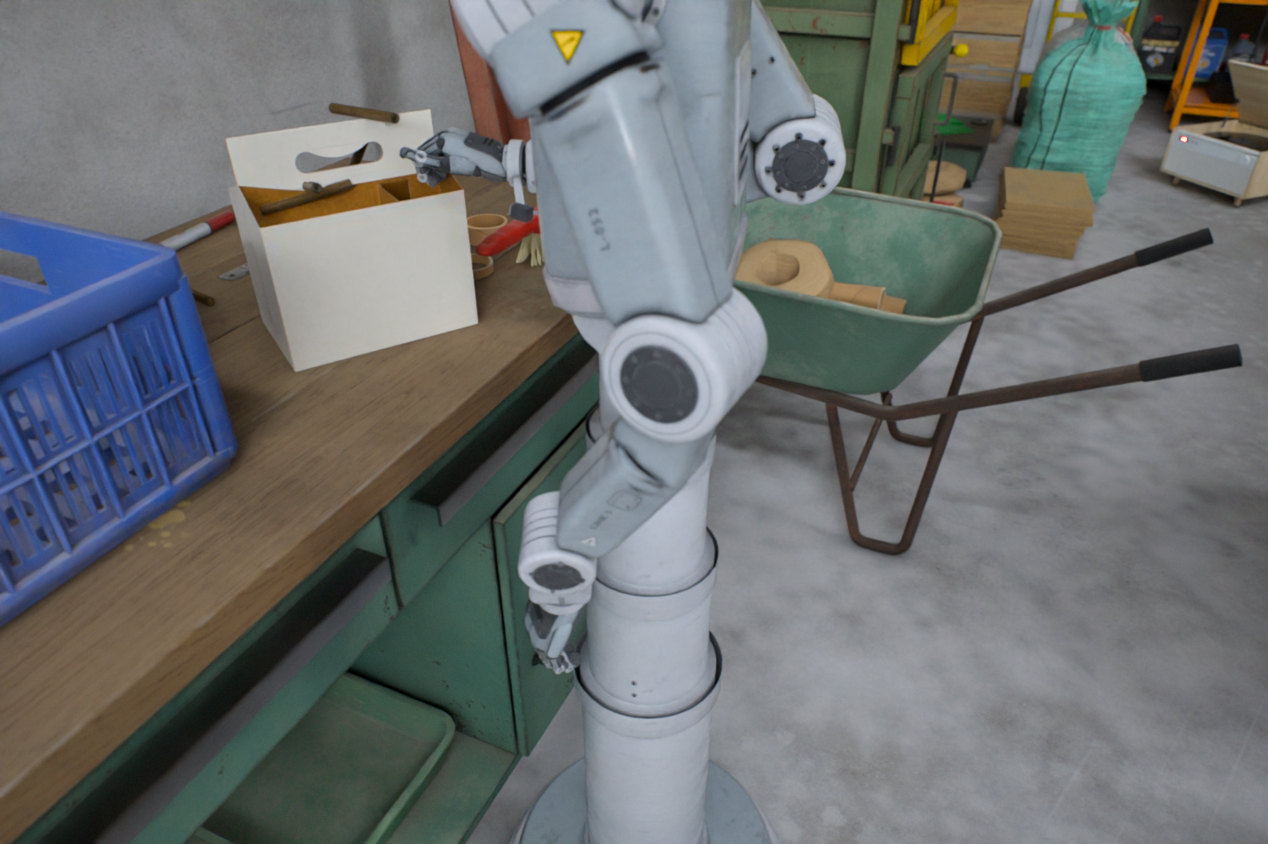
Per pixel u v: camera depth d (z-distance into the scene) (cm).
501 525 99.4
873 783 140.9
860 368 165.5
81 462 72.3
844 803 137.9
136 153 119.7
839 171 78.7
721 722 150.7
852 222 204.1
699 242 49.4
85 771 53.1
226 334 93.9
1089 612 172.2
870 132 217.4
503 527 99.6
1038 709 152.9
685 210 48.4
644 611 82.4
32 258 110.3
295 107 143.0
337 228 82.6
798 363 171.6
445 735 119.0
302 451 75.6
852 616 171.4
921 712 152.4
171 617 59.4
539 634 73.2
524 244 108.2
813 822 135.2
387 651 123.6
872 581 179.5
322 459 74.6
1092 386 146.8
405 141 88.7
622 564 81.8
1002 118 437.9
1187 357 137.1
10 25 101.8
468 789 118.9
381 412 80.8
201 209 131.2
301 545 66.3
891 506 199.9
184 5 121.1
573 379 102.0
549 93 45.0
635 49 43.8
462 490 84.8
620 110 44.7
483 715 121.5
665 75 47.1
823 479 208.5
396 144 88.4
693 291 48.4
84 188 114.3
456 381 85.5
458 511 91.8
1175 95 473.5
